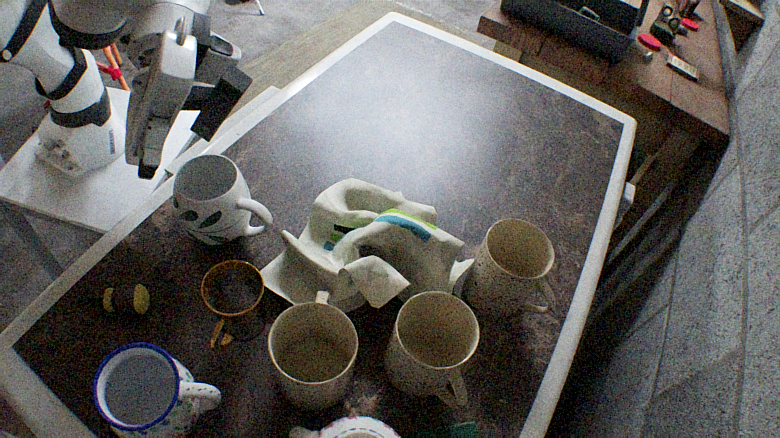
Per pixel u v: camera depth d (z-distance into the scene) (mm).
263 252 575
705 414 509
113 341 470
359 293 513
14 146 1698
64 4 462
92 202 810
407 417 467
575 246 645
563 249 639
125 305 471
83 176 846
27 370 428
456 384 417
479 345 531
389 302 554
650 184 1081
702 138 898
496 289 509
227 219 521
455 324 481
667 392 645
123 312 478
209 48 497
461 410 478
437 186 684
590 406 925
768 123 704
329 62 854
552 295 497
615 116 875
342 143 716
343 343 471
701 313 669
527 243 548
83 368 444
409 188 675
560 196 706
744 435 410
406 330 516
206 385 387
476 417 475
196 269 546
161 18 462
